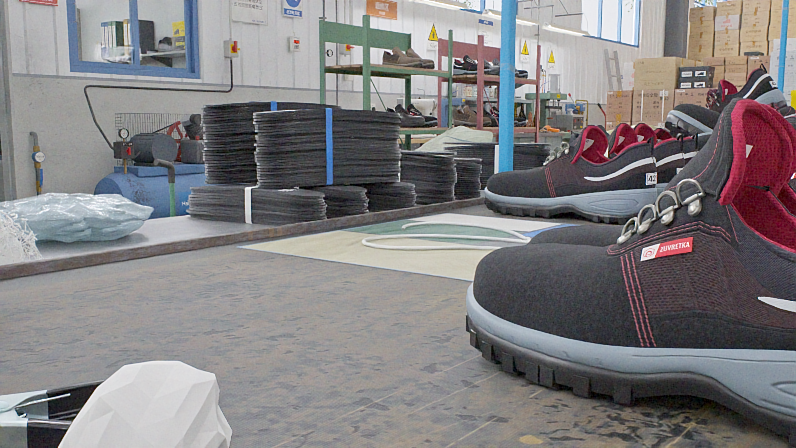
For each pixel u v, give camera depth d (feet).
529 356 1.494
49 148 16.816
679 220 1.318
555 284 1.479
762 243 1.219
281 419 1.318
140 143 17.237
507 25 5.207
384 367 1.600
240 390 1.461
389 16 25.690
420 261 2.820
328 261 2.833
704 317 1.274
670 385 1.320
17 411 1.236
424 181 4.808
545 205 4.109
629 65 26.718
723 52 46.396
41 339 1.806
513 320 1.537
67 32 16.987
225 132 4.077
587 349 1.398
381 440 1.231
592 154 4.153
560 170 4.051
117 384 0.961
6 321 1.970
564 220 4.043
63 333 1.857
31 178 16.555
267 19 21.460
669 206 1.379
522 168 5.717
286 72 22.290
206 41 19.966
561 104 36.374
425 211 4.396
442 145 7.887
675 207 1.332
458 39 29.174
